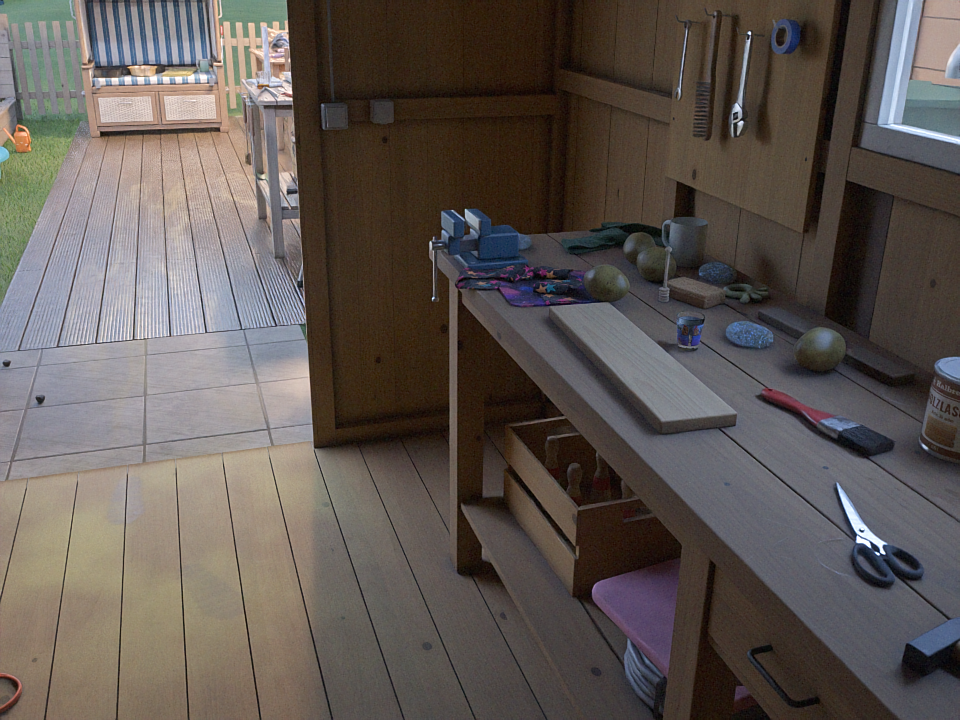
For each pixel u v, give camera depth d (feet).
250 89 17.159
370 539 8.734
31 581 8.066
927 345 5.347
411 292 10.165
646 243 6.779
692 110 7.124
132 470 9.846
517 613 7.767
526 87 9.724
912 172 5.138
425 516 9.110
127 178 22.997
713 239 7.390
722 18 6.613
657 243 7.424
